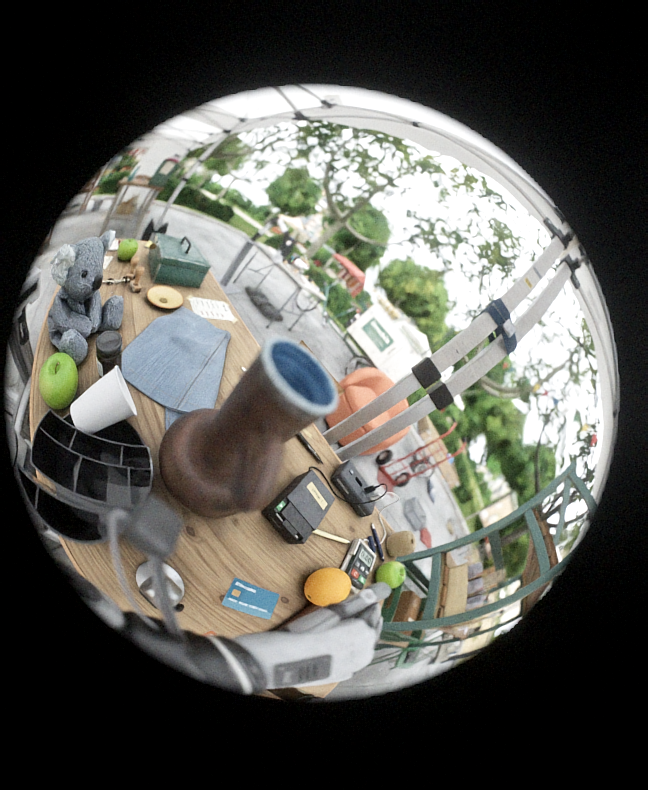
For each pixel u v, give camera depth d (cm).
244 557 20.0
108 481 12.4
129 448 14.2
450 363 35.1
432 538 209.4
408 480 209.0
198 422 19.3
